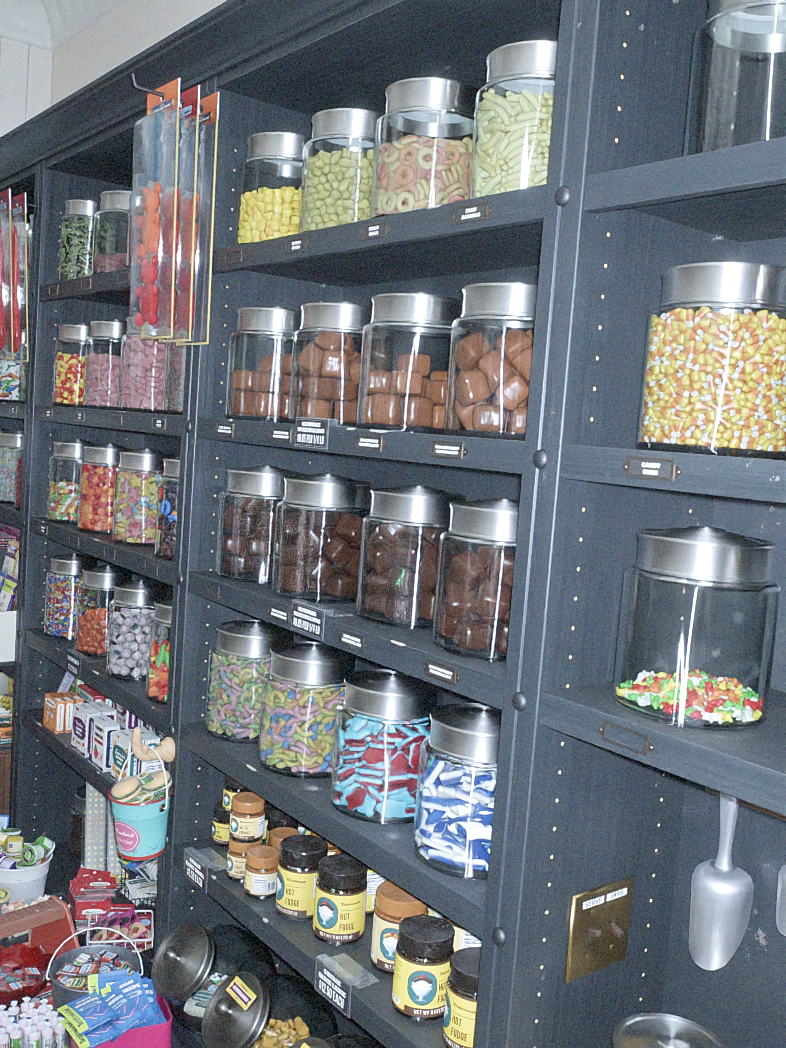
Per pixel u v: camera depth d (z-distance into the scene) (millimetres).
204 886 1861
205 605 1948
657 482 1065
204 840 1996
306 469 2055
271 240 1685
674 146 1232
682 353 1075
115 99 2126
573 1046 1315
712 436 1058
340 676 1707
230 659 1873
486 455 1272
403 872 1401
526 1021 1251
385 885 1593
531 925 1235
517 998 1235
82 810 2703
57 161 2487
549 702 1186
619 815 1318
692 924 1318
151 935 2296
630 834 1338
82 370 2521
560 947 1275
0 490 2925
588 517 1213
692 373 1068
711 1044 1252
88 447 2372
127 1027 1783
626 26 1157
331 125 1618
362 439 1479
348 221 1615
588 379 1185
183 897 1992
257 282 1937
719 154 1006
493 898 1253
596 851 1297
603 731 1119
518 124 1286
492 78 1323
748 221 1214
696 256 1283
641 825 1350
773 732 1089
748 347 1046
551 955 1265
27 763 2715
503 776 1240
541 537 1191
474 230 1302
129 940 2029
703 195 1038
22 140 2553
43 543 2674
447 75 1690
